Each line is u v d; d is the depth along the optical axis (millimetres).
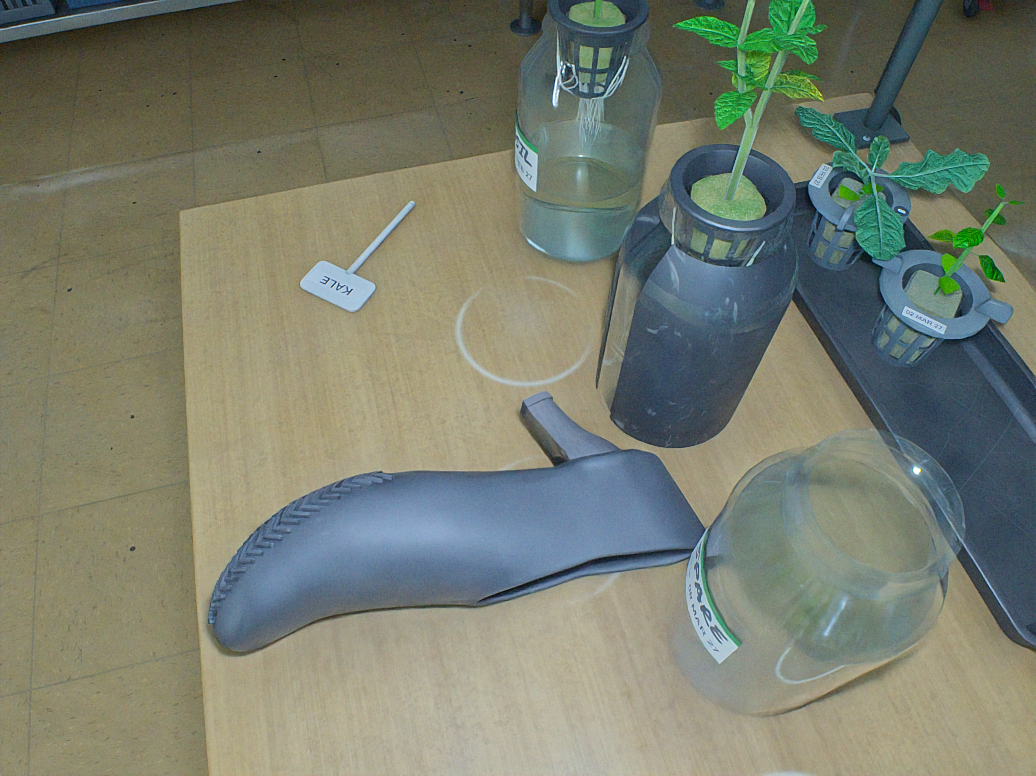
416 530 342
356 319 500
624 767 355
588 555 357
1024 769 354
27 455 1328
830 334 469
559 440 394
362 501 343
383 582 342
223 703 367
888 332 467
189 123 1838
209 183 1719
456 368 480
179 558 1229
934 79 1995
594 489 370
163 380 1421
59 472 1310
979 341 485
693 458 447
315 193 566
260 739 359
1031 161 1817
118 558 1226
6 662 1129
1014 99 1958
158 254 1597
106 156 1770
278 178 1730
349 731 362
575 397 469
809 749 360
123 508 1276
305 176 1735
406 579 343
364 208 557
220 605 335
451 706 369
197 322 497
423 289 515
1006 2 2237
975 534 418
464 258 531
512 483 363
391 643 386
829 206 482
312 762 354
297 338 491
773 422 462
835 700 372
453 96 1905
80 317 1501
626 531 364
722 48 2045
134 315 1505
